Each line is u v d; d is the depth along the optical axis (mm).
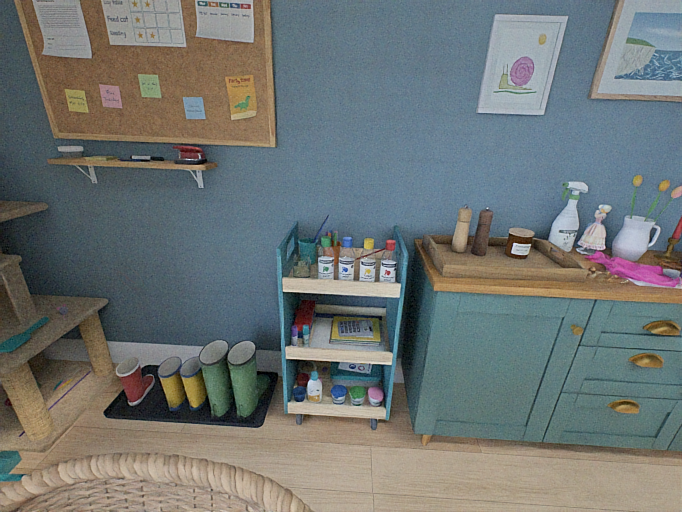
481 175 1315
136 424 1434
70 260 1552
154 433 1396
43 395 1519
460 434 1275
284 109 1255
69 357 1757
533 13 1104
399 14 1123
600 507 1183
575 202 1246
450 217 1387
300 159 1324
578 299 1028
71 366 1699
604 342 1084
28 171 1395
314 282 1135
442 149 1284
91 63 1214
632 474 1302
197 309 1625
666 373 1131
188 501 499
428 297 1145
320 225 1427
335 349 1249
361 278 1176
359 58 1178
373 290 1136
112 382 1643
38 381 1596
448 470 1291
